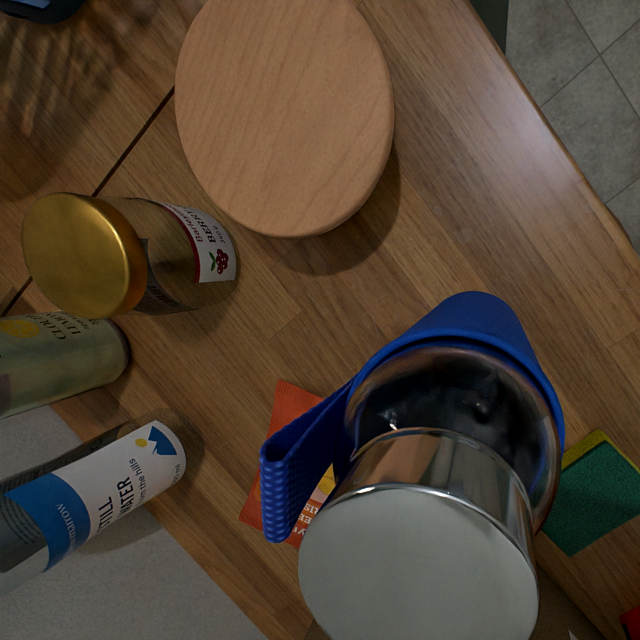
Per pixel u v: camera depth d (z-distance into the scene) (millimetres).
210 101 197
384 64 181
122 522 355
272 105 193
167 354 320
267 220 209
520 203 244
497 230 251
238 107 196
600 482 260
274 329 297
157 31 254
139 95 267
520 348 118
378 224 263
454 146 242
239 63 190
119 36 259
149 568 351
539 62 974
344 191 198
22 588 281
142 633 320
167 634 333
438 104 237
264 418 321
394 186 255
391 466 64
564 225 243
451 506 57
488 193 246
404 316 277
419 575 62
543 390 111
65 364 271
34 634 272
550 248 248
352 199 198
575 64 962
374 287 275
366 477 63
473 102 234
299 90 189
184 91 198
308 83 187
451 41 227
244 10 183
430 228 258
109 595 318
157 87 263
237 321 301
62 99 277
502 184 243
